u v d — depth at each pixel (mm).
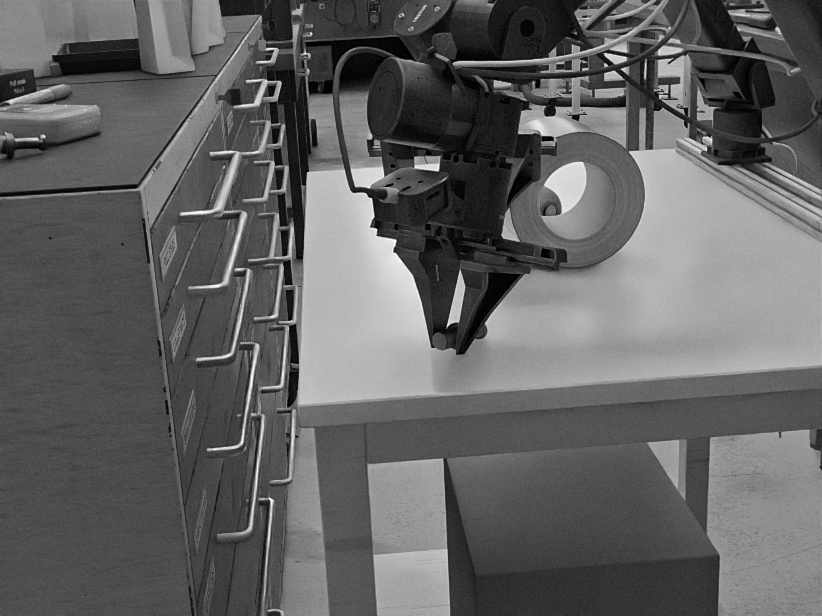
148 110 1288
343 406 843
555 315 1001
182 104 1321
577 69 6449
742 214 1301
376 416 847
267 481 1950
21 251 909
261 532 1762
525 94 7942
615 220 1122
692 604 1284
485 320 913
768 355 887
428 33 1047
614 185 1111
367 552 893
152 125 1183
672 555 1271
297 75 3432
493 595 1261
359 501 878
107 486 977
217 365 1157
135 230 911
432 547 2307
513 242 881
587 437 877
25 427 955
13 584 999
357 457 867
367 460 870
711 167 1508
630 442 881
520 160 1022
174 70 1623
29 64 1648
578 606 1273
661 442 2713
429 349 936
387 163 1060
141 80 1569
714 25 1353
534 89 8487
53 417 954
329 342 964
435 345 909
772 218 1277
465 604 1386
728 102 1459
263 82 2058
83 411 954
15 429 955
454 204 875
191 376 1112
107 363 943
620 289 1062
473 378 872
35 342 933
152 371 948
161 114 1254
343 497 876
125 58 1694
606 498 1403
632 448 1531
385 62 861
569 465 1493
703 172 1520
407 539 2342
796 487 2470
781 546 2245
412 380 874
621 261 1148
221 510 1276
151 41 1608
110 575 1003
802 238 1195
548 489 1433
